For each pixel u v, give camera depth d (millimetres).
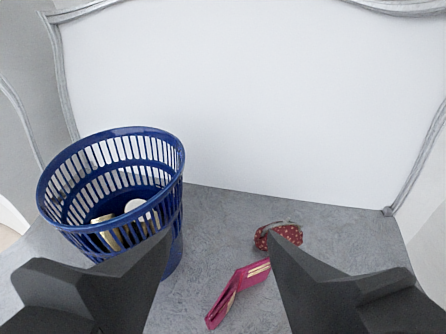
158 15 409
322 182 614
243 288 412
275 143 568
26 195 536
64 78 549
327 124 501
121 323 56
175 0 380
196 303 395
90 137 404
